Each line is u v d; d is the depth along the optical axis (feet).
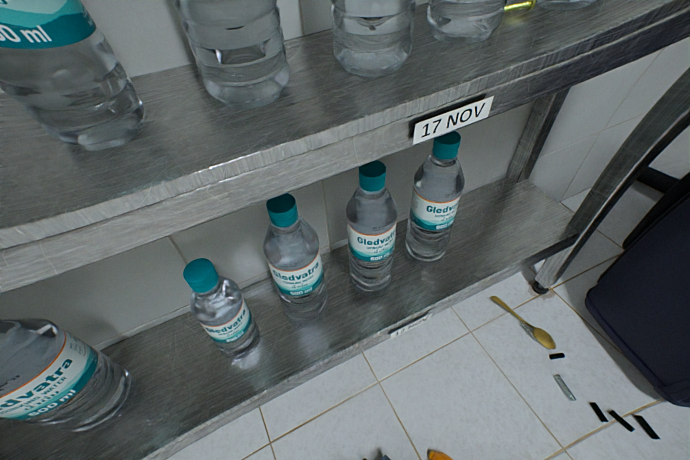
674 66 2.405
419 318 1.818
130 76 1.077
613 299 2.144
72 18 0.700
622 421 2.063
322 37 1.176
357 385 2.225
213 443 2.070
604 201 1.868
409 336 2.405
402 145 0.931
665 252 1.827
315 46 1.137
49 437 1.559
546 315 2.462
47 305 1.487
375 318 1.786
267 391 1.571
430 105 0.882
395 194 2.018
